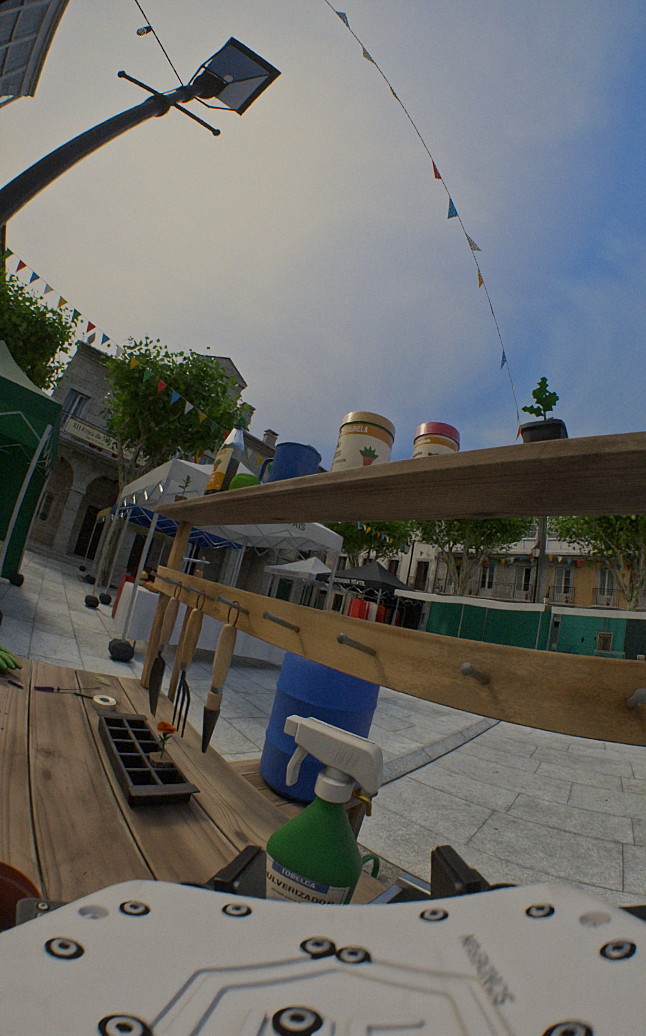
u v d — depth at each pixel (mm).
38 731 407
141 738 530
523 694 248
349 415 482
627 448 193
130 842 270
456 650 308
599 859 939
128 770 387
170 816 356
